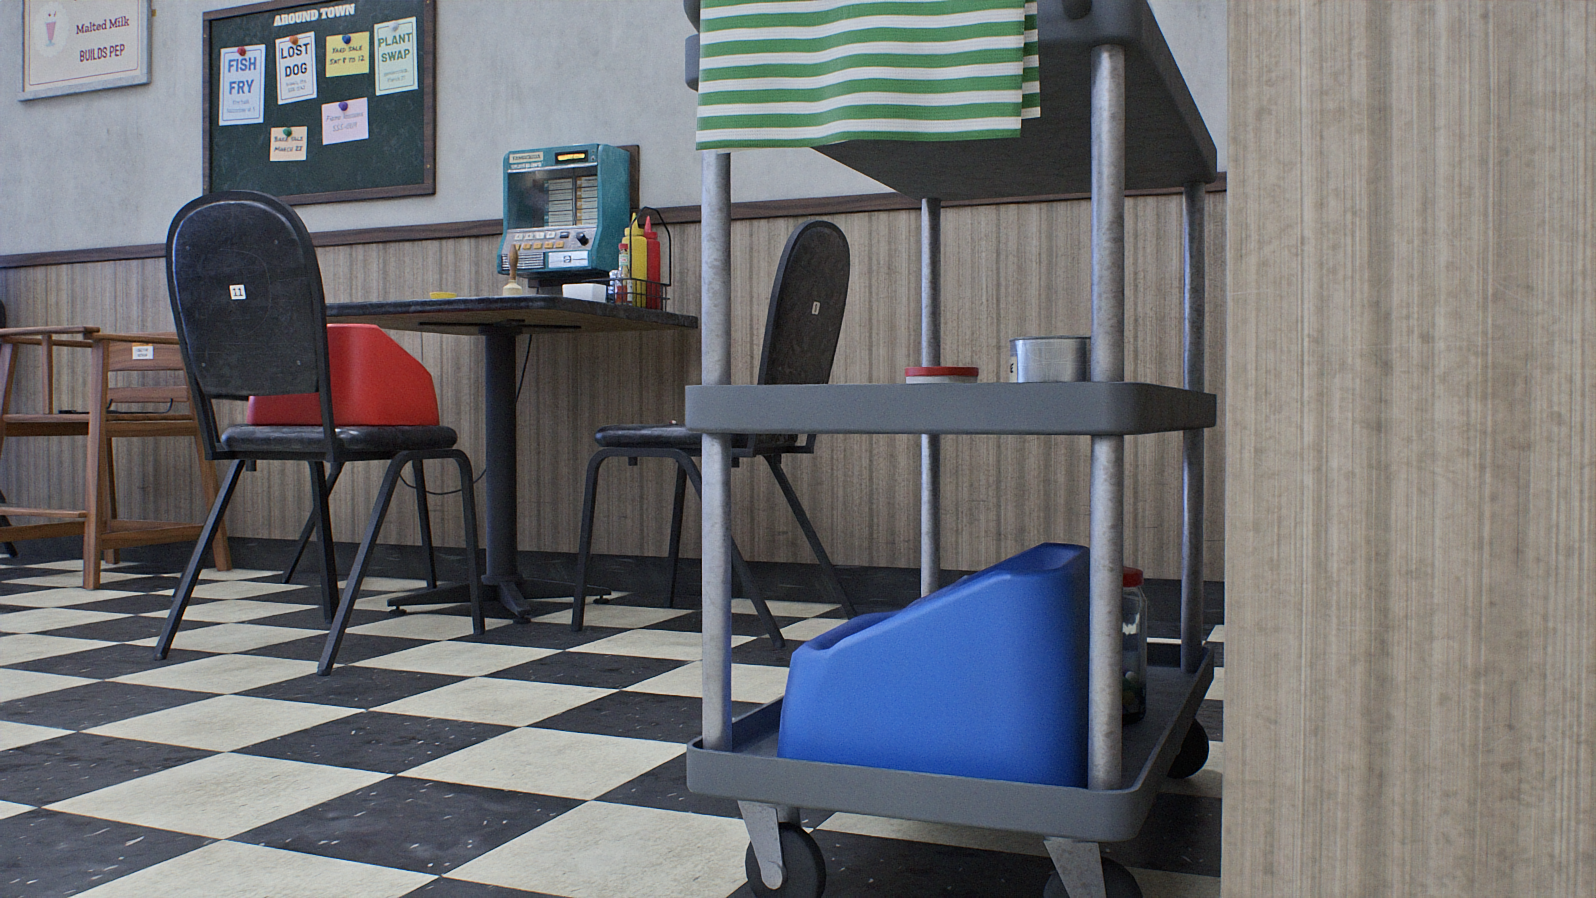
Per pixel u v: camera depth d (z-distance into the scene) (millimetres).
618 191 3570
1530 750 633
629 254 3243
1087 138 1510
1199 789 1729
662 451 2899
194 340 2628
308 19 4048
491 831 1557
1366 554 659
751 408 1236
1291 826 675
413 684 2407
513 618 3193
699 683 2423
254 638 2894
